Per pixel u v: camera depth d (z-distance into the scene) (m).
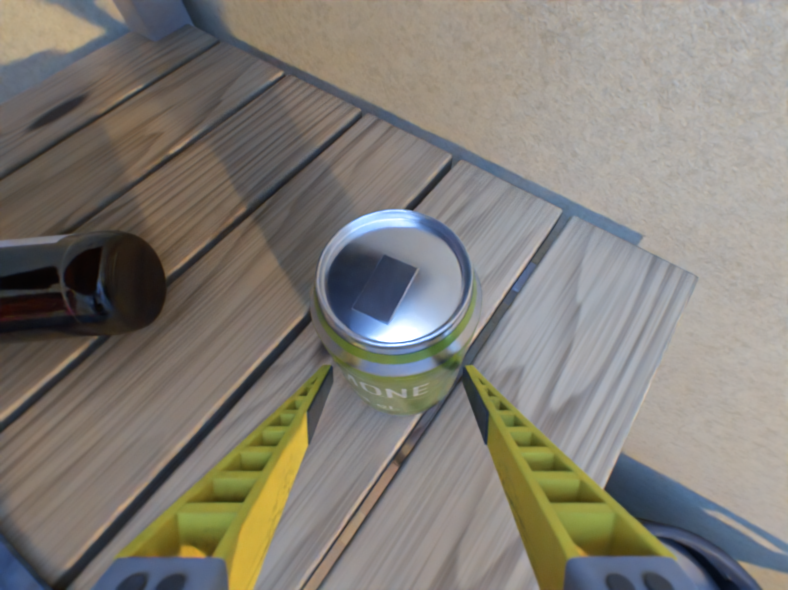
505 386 0.223
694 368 0.355
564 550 0.072
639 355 0.229
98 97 0.359
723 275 0.266
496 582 0.181
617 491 0.767
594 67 0.219
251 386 0.242
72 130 0.340
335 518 0.195
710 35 0.178
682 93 0.202
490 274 0.258
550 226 0.276
